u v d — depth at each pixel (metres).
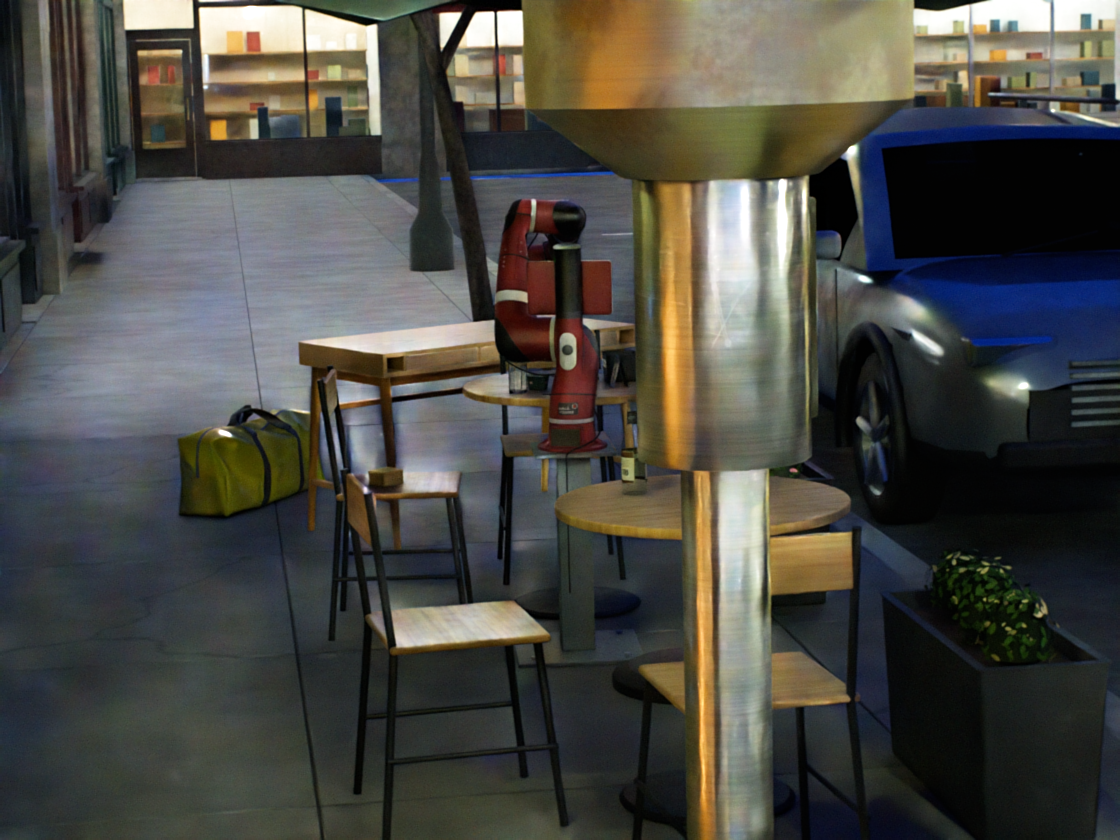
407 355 8.629
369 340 8.974
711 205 1.589
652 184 1.611
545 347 7.064
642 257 1.630
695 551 1.666
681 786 5.704
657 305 1.621
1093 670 5.252
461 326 9.361
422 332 9.191
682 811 5.542
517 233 7.175
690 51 1.504
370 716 5.796
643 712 5.179
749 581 1.662
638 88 1.518
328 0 6.181
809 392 1.655
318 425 9.032
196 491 9.440
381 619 5.670
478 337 8.974
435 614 5.706
